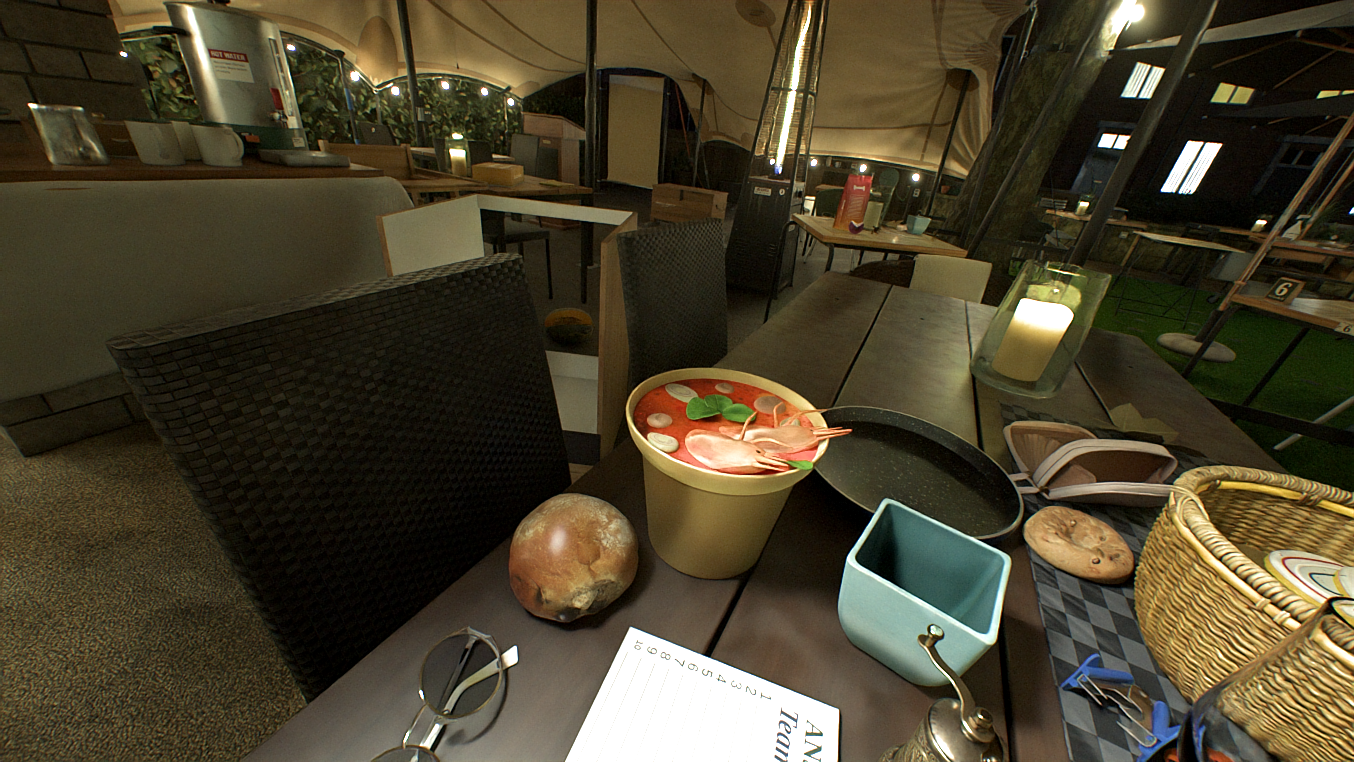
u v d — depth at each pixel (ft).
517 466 2.090
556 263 13.290
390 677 0.974
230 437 1.164
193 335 1.089
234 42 4.273
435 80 18.425
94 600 3.542
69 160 3.296
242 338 1.170
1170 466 1.690
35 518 4.122
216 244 3.854
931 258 5.347
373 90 16.004
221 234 3.861
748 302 11.910
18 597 3.503
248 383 1.188
